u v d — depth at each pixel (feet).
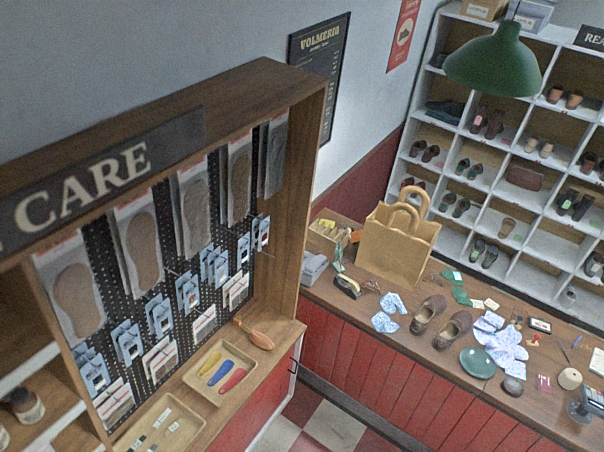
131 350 4.363
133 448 5.439
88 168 2.565
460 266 12.065
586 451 5.565
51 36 2.944
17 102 2.945
